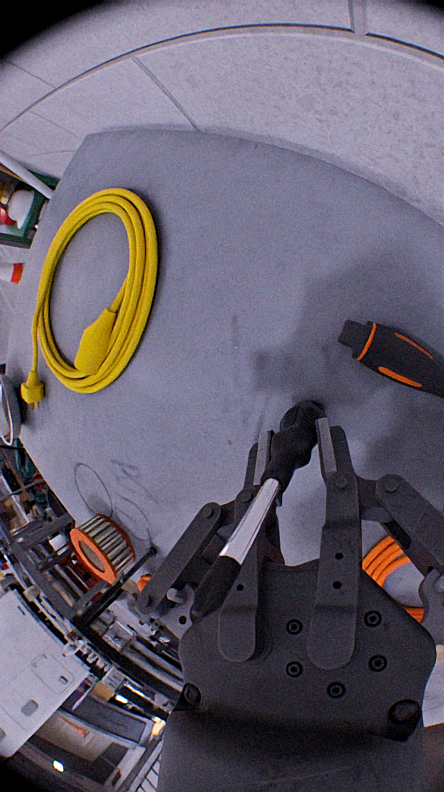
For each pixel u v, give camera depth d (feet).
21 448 6.350
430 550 0.182
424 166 0.294
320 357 0.550
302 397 0.583
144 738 9.466
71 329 0.792
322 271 0.502
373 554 0.593
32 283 0.856
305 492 0.636
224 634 0.169
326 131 0.347
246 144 0.453
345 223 0.456
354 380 0.538
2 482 11.146
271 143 0.491
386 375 0.460
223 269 0.567
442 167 0.263
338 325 0.521
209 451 0.697
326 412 0.573
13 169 0.643
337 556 0.215
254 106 0.335
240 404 0.635
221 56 0.166
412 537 0.209
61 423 0.944
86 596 3.893
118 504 0.918
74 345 0.802
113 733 8.363
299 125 0.362
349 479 0.288
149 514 0.859
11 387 0.980
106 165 0.586
